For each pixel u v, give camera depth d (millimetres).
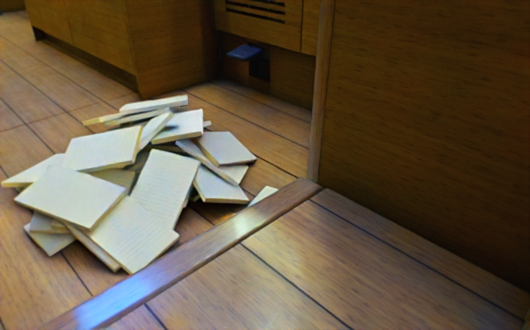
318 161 531
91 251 675
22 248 681
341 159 499
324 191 513
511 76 323
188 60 1299
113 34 1213
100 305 362
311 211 478
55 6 1499
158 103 916
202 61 1339
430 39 361
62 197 673
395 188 455
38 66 1547
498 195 369
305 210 479
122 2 1096
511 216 368
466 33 337
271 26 1110
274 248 424
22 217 753
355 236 440
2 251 675
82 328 341
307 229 450
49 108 1194
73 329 340
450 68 358
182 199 729
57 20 1541
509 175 355
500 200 370
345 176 505
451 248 430
